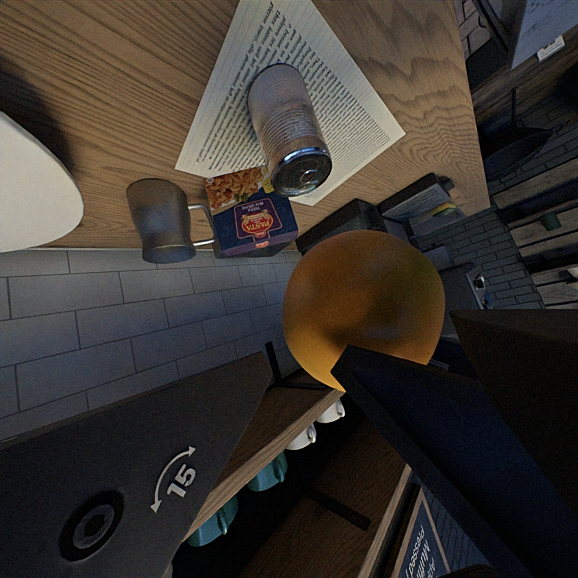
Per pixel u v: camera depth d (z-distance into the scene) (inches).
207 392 2.26
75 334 15.29
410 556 29.80
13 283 14.12
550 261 61.26
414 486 37.21
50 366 14.07
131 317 17.74
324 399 18.14
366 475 23.13
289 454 23.69
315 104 10.84
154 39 6.97
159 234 11.97
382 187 22.16
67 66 6.98
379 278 2.46
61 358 14.50
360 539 17.28
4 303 13.62
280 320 28.22
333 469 25.34
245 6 6.83
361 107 11.83
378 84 10.83
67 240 15.54
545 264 59.42
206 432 2.14
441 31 9.28
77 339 15.28
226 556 17.37
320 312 2.64
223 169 13.27
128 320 17.55
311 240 27.52
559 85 54.94
